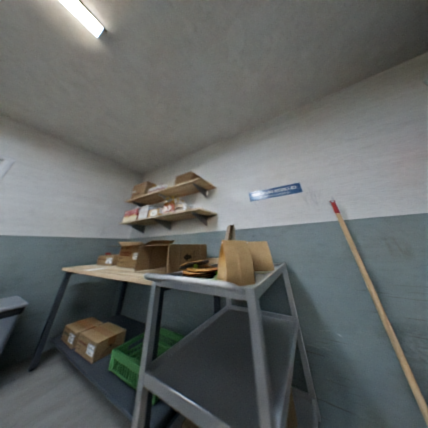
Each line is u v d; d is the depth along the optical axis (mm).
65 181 1556
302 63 995
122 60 954
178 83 1096
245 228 1154
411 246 689
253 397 382
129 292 1567
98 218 1721
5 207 1192
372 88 1048
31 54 913
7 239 1160
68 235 1465
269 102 1261
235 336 641
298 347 759
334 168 983
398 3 755
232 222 1234
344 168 953
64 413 721
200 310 1097
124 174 2143
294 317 747
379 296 684
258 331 337
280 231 1012
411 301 633
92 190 1745
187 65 989
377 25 830
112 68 995
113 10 753
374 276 714
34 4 728
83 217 1605
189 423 453
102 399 783
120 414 710
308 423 553
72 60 947
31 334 1139
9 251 1153
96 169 1842
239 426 321
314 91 1180
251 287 379
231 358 516
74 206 1564
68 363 1039
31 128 1443
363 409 597
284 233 994
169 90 1143
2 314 868
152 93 1162
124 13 764
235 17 787
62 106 1248
